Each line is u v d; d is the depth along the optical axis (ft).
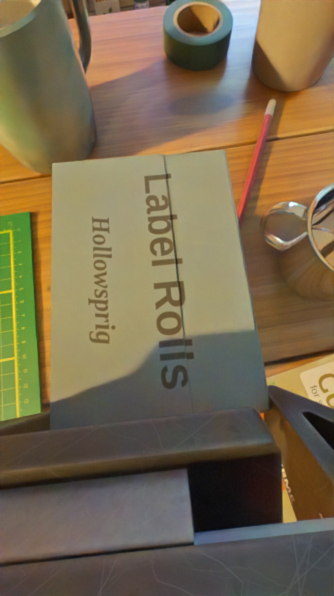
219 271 0.297
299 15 0.595
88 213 0.314
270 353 0.595
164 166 0.329
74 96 0.564
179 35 0.743
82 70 0.580
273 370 0.587
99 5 3.356
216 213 0.314
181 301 0.289
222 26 0.750
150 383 0.267
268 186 0.699
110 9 3.418
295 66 0.699
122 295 0.290
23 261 0.645
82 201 0.318
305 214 0.502
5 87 0.474
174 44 0.754
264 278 0.638
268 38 0.678
